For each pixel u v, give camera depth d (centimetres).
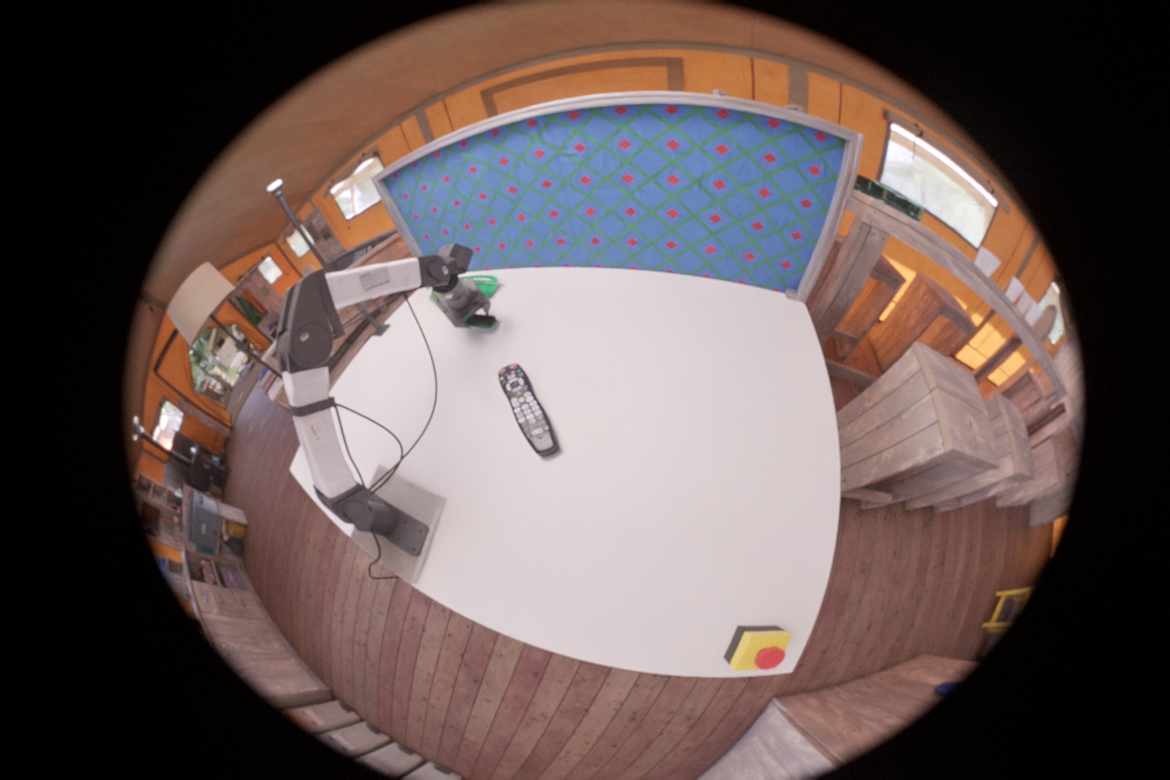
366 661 48.5
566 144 36.5
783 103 36.7
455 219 61.0
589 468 41.0
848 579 65.8
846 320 124.9
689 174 39.2
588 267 73.5
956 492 43.4
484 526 36.9
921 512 69.8
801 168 27.3
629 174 42.7
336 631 56.4
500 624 27.6
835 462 36.0
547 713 45.3
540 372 52.3
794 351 49.7
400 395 53.7
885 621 43.3
